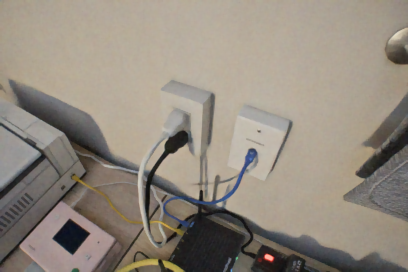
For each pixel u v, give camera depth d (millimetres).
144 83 394
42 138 488
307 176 355
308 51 231
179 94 331
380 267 419
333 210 377
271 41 245
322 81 245
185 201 586
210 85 330
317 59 232
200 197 444
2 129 507
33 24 430
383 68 202
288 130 316
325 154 310
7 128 530
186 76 340
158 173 601
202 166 480
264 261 456
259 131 303
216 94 336
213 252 474
